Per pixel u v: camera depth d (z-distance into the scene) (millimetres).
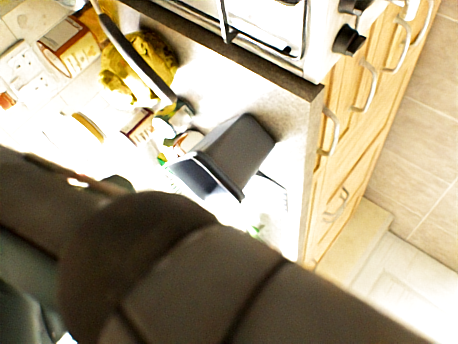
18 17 821
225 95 752
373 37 815
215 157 696
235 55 652
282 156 787
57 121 1149
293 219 1023
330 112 778
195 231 53
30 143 1144
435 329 2464
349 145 1262
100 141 963
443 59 1489
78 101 1061
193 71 765
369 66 822
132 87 726
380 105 1325
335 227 2101
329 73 740
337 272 2462
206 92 797
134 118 1102
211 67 706
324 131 908
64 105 1031
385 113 1493
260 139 740
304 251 1710
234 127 722
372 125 1405
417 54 1326
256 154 732
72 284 51
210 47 667
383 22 816
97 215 55
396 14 892
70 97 1033
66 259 53
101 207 57
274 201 994
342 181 1529
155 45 733
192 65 749
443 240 2420
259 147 737
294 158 759
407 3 550
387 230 2751
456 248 2392
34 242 59
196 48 691
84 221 56
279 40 586
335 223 2005
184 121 917
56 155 1245
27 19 838
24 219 64
